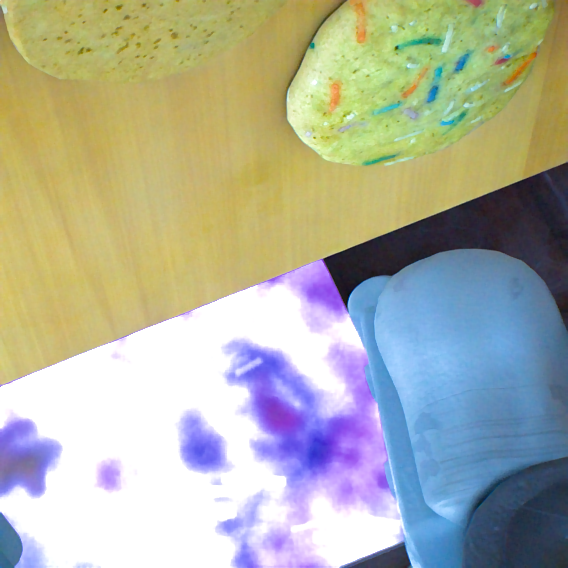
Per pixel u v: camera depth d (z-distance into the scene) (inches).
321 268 54.29
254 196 16.10
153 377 53.47
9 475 52.72
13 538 4.99
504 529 3.53
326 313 53.71
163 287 17.06
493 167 17.44
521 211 57.26
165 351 53.75
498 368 3.86
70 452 52.81
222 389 53.10
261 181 15.89
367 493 51.42
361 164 15.46
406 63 14.04
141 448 52.64
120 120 14.10
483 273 4.07
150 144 14.60
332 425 52.32
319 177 16.24
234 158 15.33
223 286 17.54
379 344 4.08
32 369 17.59
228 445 52.40
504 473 3.66
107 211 15.33
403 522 3.71
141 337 54.01
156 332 54.02
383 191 17.00
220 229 16.43
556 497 3.51
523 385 3.82
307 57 14.11
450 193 17.60
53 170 14.39
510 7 14.00
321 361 53.13
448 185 17.42
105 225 15.53
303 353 53.28
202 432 52.64
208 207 15.95
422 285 4.10
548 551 3.43
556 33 15.51
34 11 11.53
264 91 14.53
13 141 13.78
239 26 12.74
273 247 17.18
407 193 17.23
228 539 51.30
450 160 16.94
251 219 16.48
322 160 15.97
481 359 3.88
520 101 16.40
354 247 57.48
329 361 53.10
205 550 51.25
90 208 15.17
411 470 3.79
